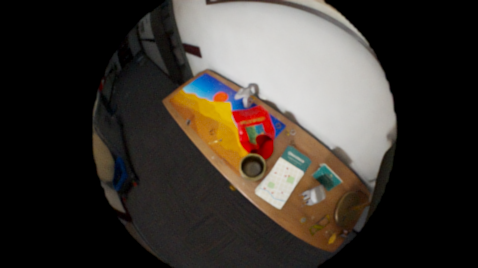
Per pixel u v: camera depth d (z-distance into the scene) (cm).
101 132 74.0
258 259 79.5
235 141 51.9
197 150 138.5
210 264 75.0
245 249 87.0
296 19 23.5
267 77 50.3
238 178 45.2
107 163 68.6
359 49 15.4
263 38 37.0
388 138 19.0
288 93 48.1
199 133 54.7
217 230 98.1
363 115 27.3
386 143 20.6
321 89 35.5
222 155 49.5
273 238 91.4
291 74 40.7
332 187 37.7
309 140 50.3
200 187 119.3
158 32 110.2
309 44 27.6
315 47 26.9
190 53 79.0
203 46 64.6
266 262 76.3
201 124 56.8
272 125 53.4
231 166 47.3
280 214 38.0
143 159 135.3
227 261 78.9
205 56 71.5
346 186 39.0
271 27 31.3
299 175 43.2
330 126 42.0
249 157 43.9
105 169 63.9
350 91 27.2
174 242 86.7
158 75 223.7
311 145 49.2
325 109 39.3
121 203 91.3
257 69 50.9
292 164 45.4
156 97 188.0
